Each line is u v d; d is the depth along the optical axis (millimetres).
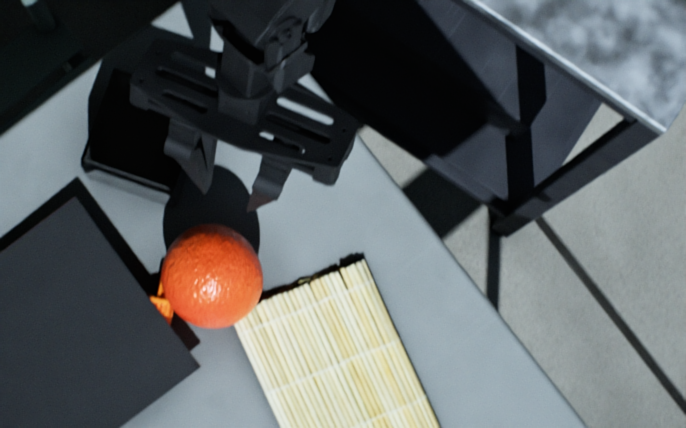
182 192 1281
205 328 1268
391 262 1286
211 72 1296
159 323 1240
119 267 1244
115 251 1271
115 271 1243
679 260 2061
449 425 1271
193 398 1259
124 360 1237
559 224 2056
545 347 2033
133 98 1042
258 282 1208
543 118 1919
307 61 982
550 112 1921
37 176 1274
